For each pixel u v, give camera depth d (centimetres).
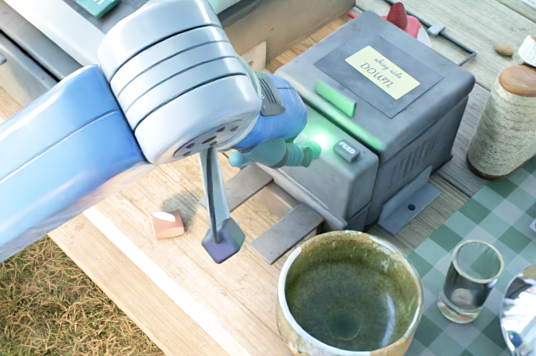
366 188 73.4
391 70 77.9
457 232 81.5
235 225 47.0
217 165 48.5
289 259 69.7
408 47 80.3
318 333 72.1
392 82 76.8
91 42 77.5
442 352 72.9
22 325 155.6
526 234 81.7
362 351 71.2
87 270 142.5
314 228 76.2
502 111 78.2
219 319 74.1
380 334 72.3
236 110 40.3
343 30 81.5
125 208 81.7
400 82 76.9
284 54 97.4
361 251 73.4
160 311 137.8
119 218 80.9
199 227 80.6
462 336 74.0
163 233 79.0
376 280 74.7
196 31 40.5
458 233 81.4
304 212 77.2
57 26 79.1
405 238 80.8
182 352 133.1
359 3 104.2
